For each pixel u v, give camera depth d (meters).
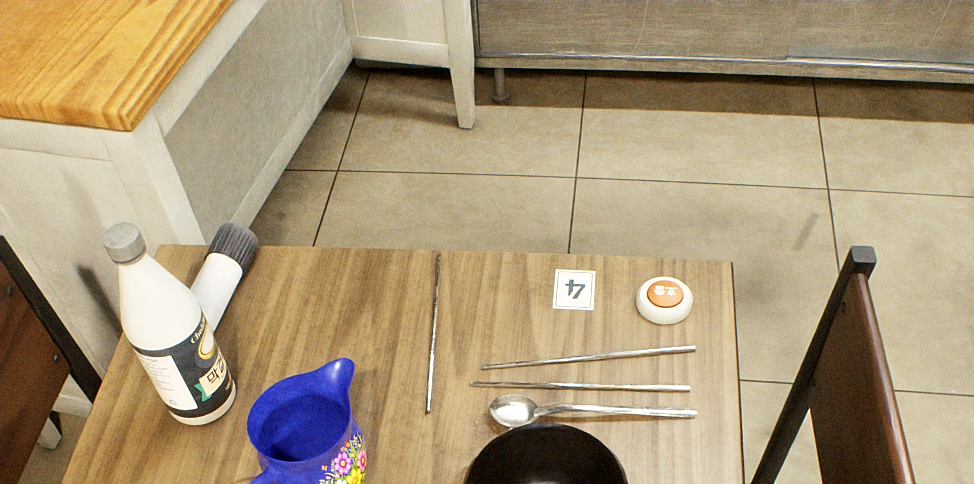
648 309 0.982
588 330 0.988
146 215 1.121
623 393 0.940
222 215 1.809
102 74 1.011
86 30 1.065
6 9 1.110
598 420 0.924
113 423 0.969
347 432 0.795
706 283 1.013
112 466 0.938
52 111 0.996
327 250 1.085
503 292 1.027
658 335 0.978
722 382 0.939
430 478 0.902
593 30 2.123
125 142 1.021
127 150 1.031
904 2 1.978
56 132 1.041
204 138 1.683
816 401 0.946
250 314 1.038
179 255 1.101
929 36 2.036
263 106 1.866
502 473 0.841
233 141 1.785
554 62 2.202
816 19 2.044
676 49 2.135
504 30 2.154
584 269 1.037
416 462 0.913
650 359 0.961
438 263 1.052
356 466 0.829
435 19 2.072
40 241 1.245
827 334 0.914
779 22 2.040
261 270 1.075
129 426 0.965
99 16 1.080
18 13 1.102
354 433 0.822
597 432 0.916
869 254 0.832
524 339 0.988
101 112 0.977
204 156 1.698
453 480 0.899
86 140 1.038
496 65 2.230
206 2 1.076
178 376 0.884
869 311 0.808
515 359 0.974
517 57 2.204
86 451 0.951
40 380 1.024
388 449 0.924
